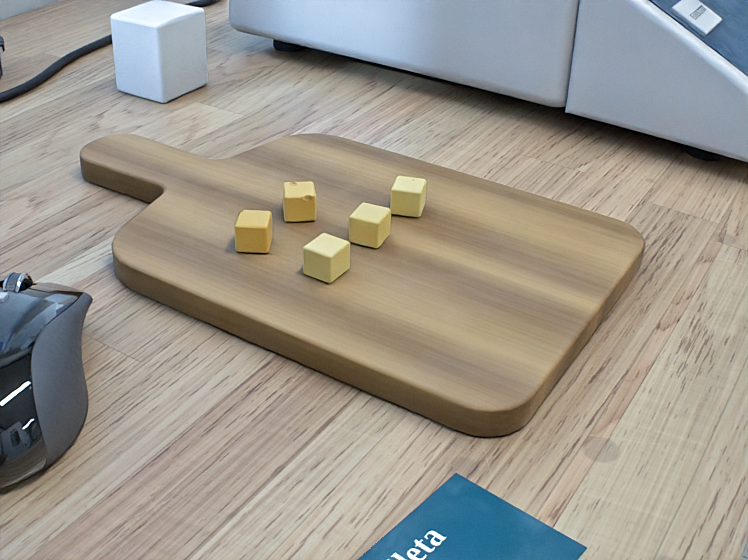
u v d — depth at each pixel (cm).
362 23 62.3
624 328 40.1
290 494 31.4
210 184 47.4
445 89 63.6
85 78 64.3
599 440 34.0
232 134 56.4
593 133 58.0
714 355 38.6
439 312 38.2
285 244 42.5
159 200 45.9
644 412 35.4
